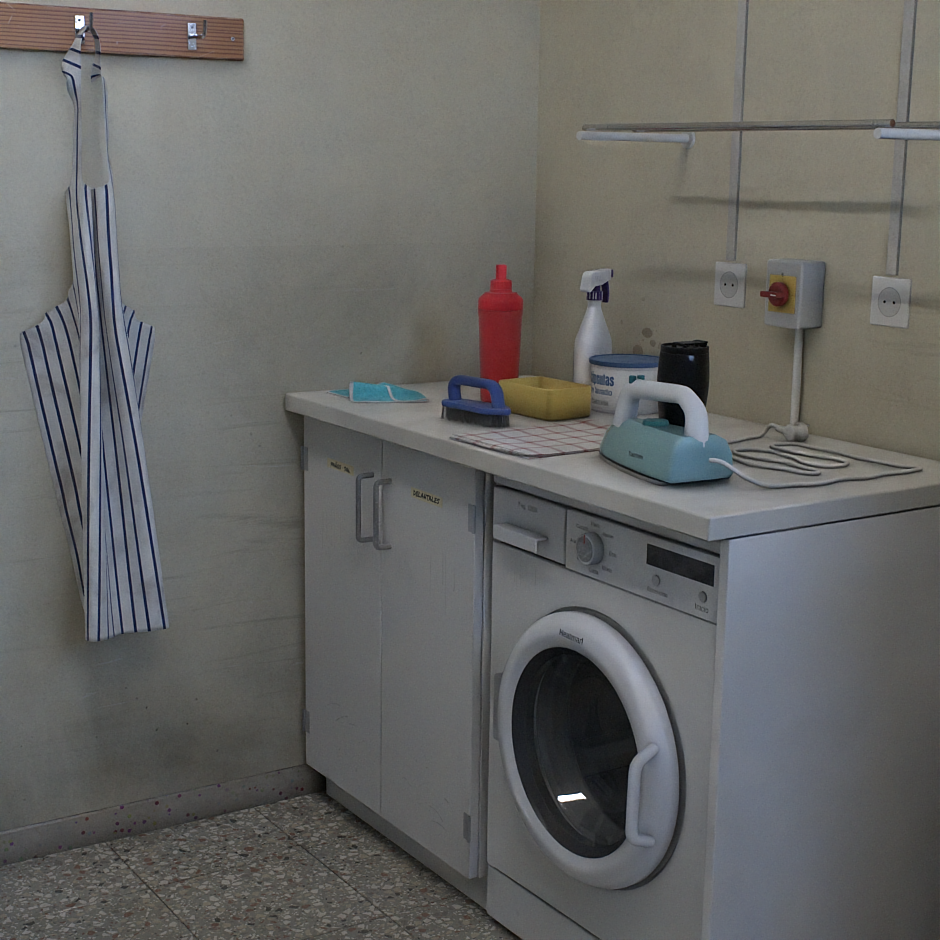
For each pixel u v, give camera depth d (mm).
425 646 2889
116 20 2864
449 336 3411
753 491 2299
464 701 2791
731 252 2950
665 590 2314
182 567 3154
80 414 2864
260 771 3340
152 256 3003
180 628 3175
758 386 2934
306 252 3183
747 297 2936
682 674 2308
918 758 2470
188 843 3157
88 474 2854
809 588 2261
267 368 3181
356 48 3165
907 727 2441
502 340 3020
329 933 2799
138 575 2944
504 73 3370
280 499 3250
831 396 2780
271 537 3254
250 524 3222
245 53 3035
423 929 2819
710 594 2230
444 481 2776
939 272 2551
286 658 3326
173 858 3089
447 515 2778
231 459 3172
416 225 3316
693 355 2447
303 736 3384
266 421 3201
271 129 3093
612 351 3295
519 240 3469
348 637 3145
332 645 3208
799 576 2245
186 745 3230
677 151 3061
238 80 3037
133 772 3174
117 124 2919
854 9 2649
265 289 3147
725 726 2215
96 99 2889
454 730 2830
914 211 2583
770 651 2239
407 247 3313
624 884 2430
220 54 2986
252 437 3189
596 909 2551
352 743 3175
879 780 2426
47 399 2924
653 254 3152
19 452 2926
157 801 3208
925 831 2513
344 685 3180
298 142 3130
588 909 2570
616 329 3276
